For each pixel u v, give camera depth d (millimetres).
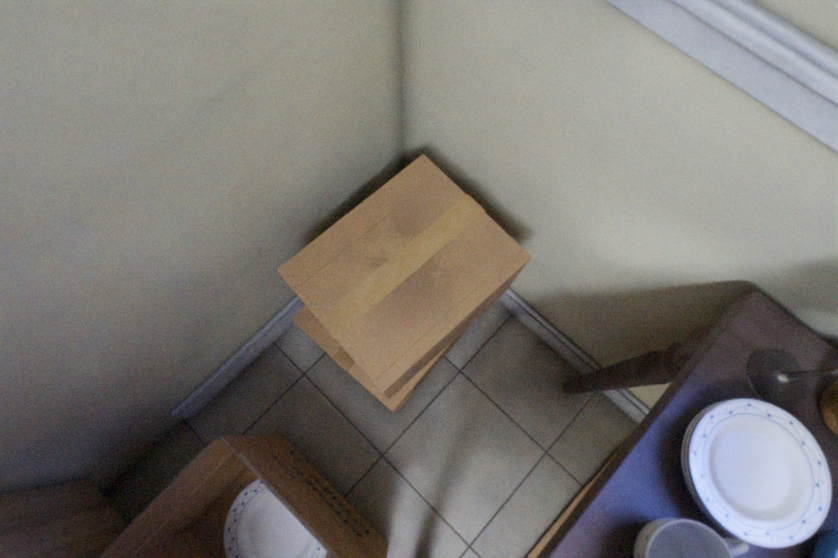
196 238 752
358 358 783
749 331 574
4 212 480
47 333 648
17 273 543
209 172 668
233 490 1194
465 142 884
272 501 1180
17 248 521
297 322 1056
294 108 711
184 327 921
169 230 690
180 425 1251
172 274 770
